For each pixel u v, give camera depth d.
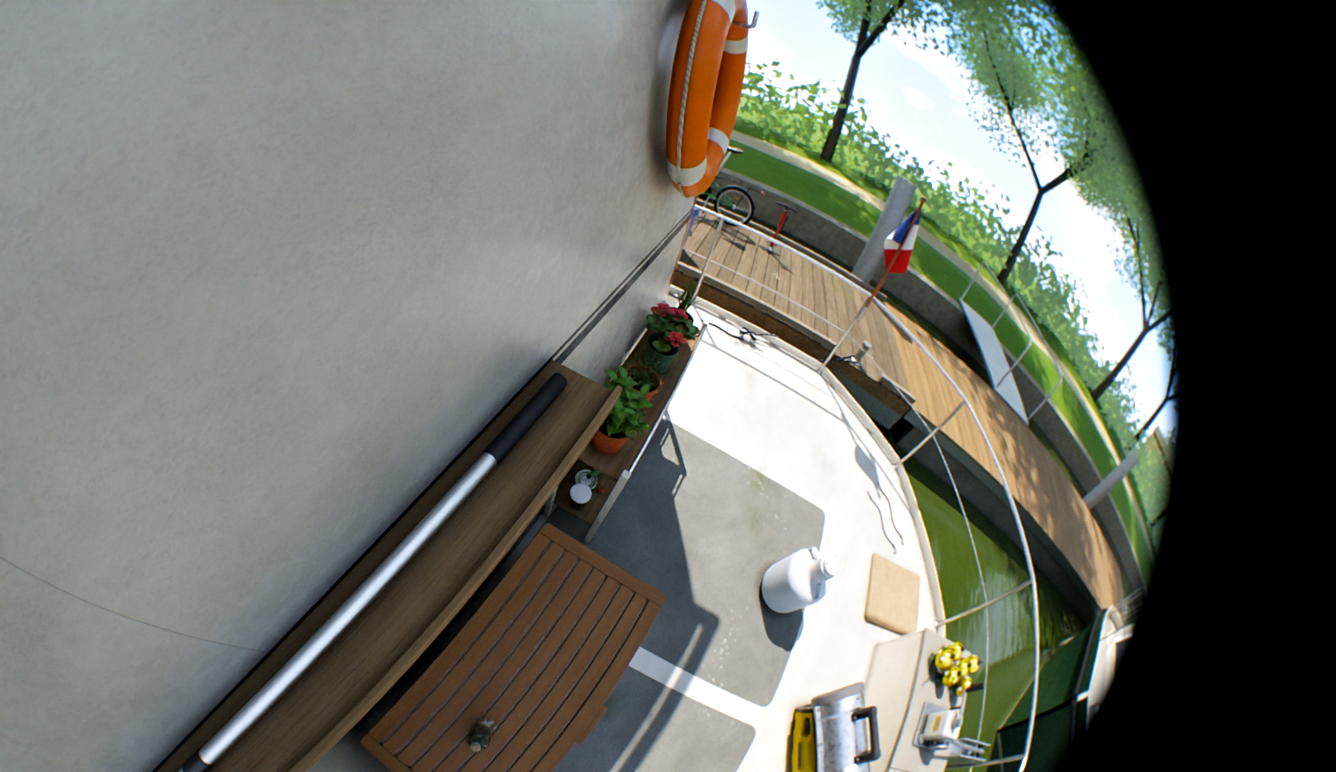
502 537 0.503
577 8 0.269
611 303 0.907
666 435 1.877
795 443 1.831
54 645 0.094
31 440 0.090
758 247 3.465
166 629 0.209
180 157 0.119
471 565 0.476
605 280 0.784
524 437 0.612
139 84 0.076
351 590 0.442
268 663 0.357
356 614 0.404
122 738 0.143
